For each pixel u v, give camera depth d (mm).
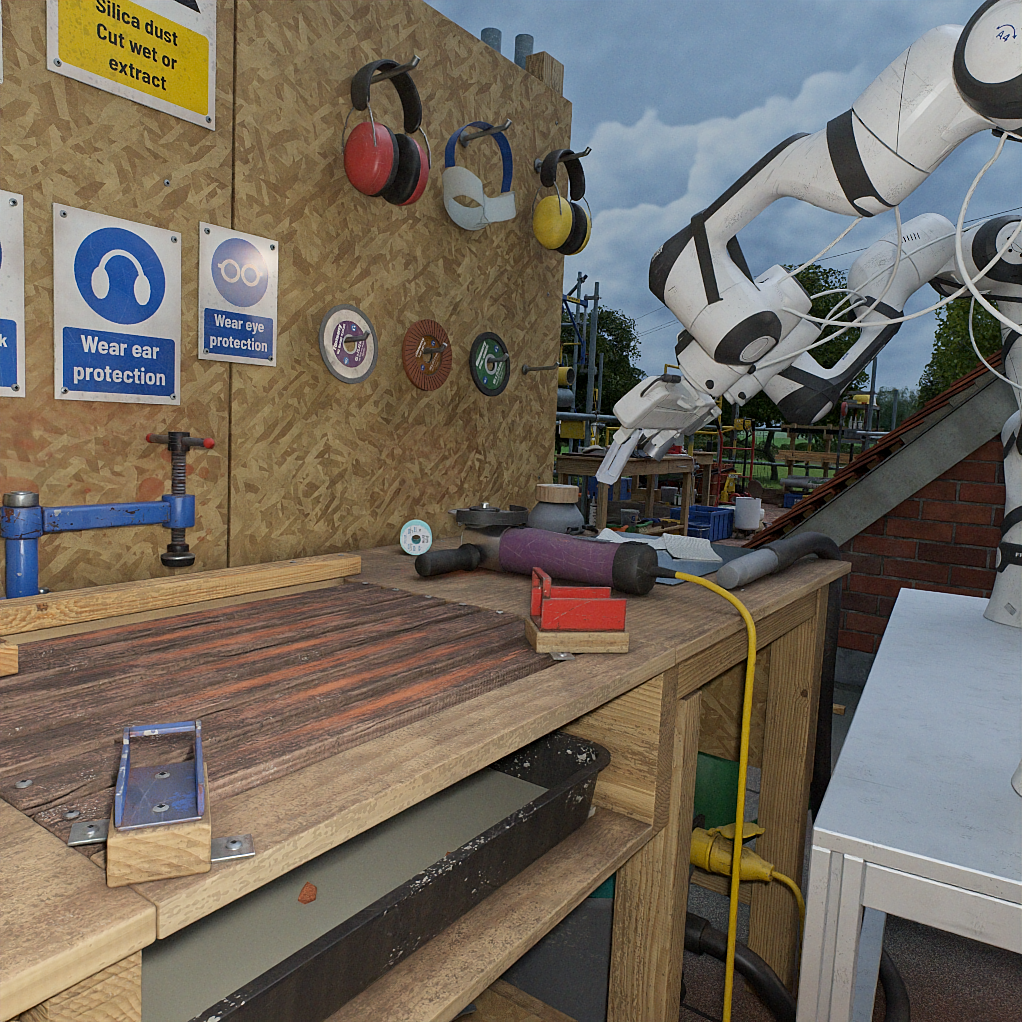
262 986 456
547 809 719
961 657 1163
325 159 1150
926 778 739
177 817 364
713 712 1514
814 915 640
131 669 642
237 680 629
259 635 756
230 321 1044
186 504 921
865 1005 1240
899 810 672
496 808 803
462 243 1413
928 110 767
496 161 1469
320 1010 515
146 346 955
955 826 649
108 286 912
